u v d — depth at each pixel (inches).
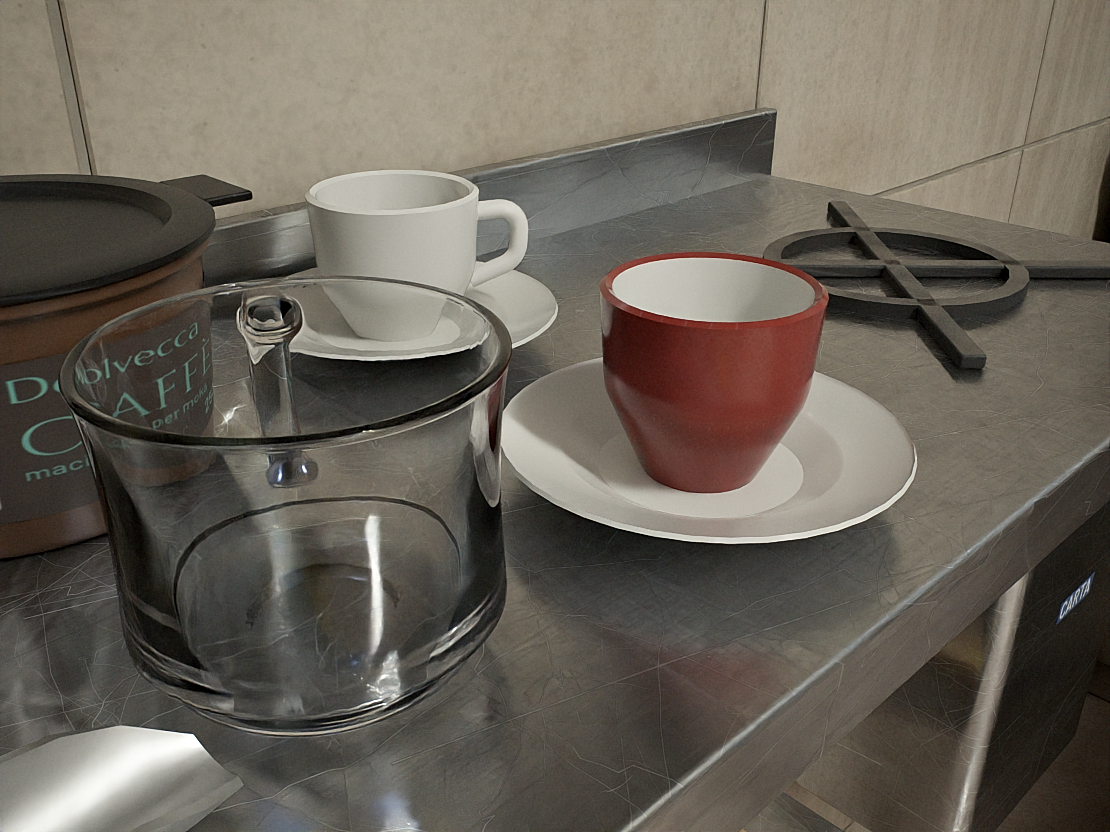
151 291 10.74
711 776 8.48
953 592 11.14
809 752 9.77
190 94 15.93
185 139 16.09
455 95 19.36
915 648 10.88
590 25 21.14
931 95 31.62
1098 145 42.17
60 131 14.82
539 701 9.06
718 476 11.59
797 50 26.24
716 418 10.89
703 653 9.64
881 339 16.52
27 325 9.85
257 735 8.69
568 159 21.17
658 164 23.15
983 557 11.46
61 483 10.69
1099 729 60.81
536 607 10.25
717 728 8.78
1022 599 31.27
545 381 13.50
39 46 14.30
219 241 16.45
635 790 8.17
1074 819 54.91
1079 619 36.58
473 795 8.11
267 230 16.97
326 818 7.91
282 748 8.55
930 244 20.70
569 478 11.53
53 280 9.73
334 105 17.68
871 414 12.75
